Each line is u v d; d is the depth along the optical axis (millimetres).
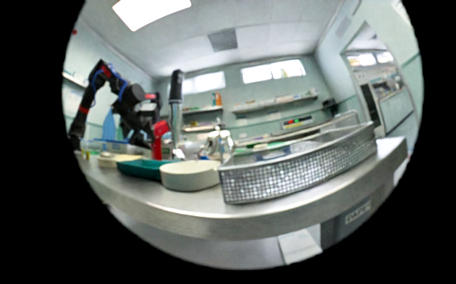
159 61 2376
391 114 1593
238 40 2319
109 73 285
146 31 1583
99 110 1188
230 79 2903
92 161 171
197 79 2997
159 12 1360
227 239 68
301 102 2553
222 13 1686
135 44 1730
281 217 77
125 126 414
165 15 1442
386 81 2339
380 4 739
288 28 2143
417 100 501
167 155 480
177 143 376
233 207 100
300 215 75
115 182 110
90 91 270
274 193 111
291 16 1870
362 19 1167
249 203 106
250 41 2384
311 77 2759
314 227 502
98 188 79
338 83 2182
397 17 570
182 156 360
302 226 68
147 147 307
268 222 76
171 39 1926
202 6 1499
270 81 2803
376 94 2376
